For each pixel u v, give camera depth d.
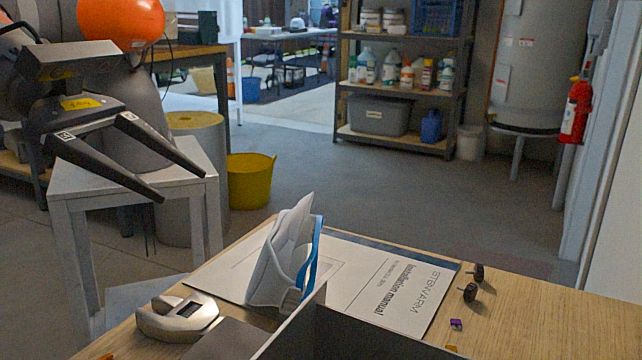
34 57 0.464
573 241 2.279
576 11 2.925
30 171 2.676
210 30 2.780
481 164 3.662
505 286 0.578
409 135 4.014
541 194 3.122
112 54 0.556
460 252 2.366
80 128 0.532
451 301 0.546
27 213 2.668
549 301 0.551
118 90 1.119
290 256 0.457
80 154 0.487
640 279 0.759
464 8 3.296
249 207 2.770
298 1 8.926
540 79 3.075
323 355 0.335
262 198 2.795
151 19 1.059
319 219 0.565
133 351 0.458
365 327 0.310
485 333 0.495
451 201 2.977
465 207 2.896
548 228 2.656
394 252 0.642
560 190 2.831
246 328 0.327
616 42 1.953
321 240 0.669
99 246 2.345
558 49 2.997
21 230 2.479
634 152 1.029
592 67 2.563
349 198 2.981
